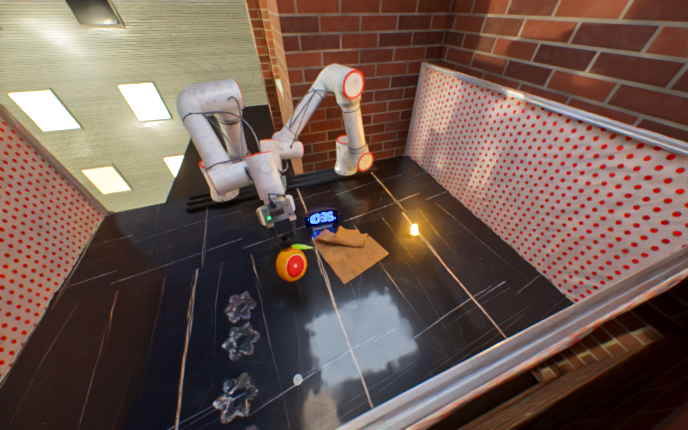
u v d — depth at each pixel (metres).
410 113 1.645
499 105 0.956
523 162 0.918
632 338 0.861
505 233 1.069
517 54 1.023
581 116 0.701
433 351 0.739
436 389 0.198
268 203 0.692
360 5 1.142
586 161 0.731
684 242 0.585
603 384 0.607
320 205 1.273
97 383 0.674
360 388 0.667
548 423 0.527
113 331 0.781
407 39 1.318
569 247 0.832
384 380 0.681
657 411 0.333
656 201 0.612
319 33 1.160
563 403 0.625
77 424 0.608
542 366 1.247
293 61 1.200
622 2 0.707
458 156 1.237
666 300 0.757
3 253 0.756
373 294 0.883
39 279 0.841
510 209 1.017
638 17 0.684
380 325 0.798
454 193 1.323
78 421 0.612
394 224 1.165
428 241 1.082
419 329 0.789
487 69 1.173
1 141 0.828
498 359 0.214
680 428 0.269
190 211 1.233
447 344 0.754
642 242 0.654
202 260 0.998
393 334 0.776
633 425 0.329
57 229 0.950
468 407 1.208
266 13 2.101
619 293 0.264
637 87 0.716
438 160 1.397
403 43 1.325
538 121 0.833
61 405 0.637
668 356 0.558
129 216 1.202
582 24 0.802
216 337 0.768
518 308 0.844
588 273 0.794
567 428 0.442
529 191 0.920
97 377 0.685
